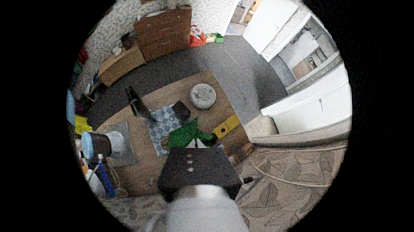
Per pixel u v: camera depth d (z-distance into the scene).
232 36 1.920
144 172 0.263
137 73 1.181
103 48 0.449
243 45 1.874
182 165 0.097
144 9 0.439
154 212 0.113
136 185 0.227
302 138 0.154
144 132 0.311
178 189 0.061
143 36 0.731
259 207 0.079
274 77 1.784
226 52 1.643
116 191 0.088
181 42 1.229
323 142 0.076
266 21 1.097
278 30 1.012
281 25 0.856
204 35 1.424
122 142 0.248
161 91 0.368
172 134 0.310
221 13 1.098
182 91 0.386
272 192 0.097
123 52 0.756
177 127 0.345
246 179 0.090
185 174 0.082
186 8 0.649
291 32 0.820
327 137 0.066
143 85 1.157
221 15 1.153
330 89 0.284
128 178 0.226
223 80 1.426
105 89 0.925
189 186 0.060
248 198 0.119
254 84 1.547
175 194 0.055
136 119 0.315
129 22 0.479
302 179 0.067
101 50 0.437
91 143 0.082
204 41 1.526
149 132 0.315
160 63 1.305
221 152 0.135
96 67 0.561
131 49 0.792
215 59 1.523
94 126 0.720
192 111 0.373
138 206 0.125
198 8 0.867
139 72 1.193
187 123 0.352
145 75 1.202
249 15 2.260
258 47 1.793
